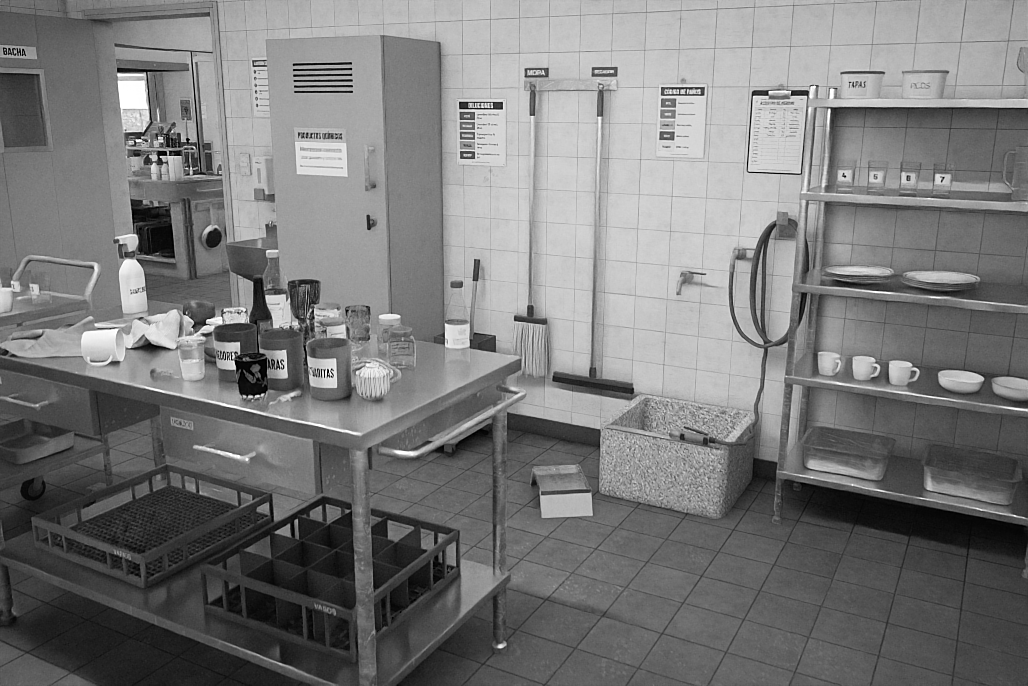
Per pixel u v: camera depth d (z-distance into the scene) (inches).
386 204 157.04
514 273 168.42
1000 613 112.91
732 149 144.12
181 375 88.52
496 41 159.83
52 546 105.68
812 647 105.43
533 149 159.09
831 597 116.32
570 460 161.14
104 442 134.35
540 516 138.85
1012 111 124.63
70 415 91.80
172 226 323.80
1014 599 116.19
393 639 89.25
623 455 143.24
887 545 130.42
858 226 137.53
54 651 103.50
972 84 126.22
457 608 94.88
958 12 125.14
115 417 92.61
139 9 199.29
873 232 136.69
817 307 143.12
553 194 161.01
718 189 146.60
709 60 142.80
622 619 110.92
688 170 148.29
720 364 152.95
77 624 108.93
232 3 186.70
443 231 173.97
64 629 107.87
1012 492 122.93
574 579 120.28
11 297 122.20
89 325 103.15
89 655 102.80
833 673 100.57
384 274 160.23
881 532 134.44
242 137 193.41
